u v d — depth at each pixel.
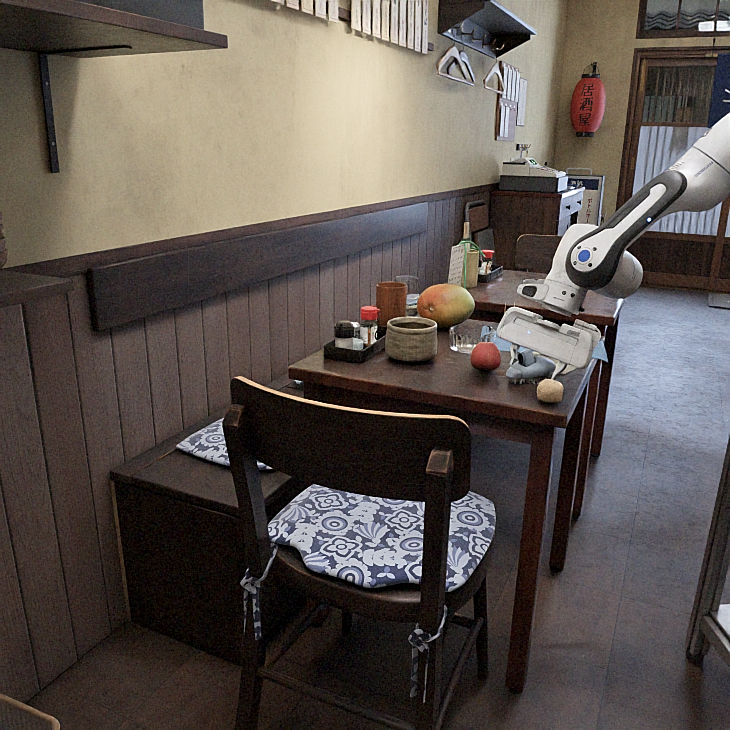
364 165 2.544
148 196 1.550
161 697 1.461
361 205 2.563
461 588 1.141
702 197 1.172
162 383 1.692
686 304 5.260
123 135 1.453
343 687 1.499
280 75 1.956
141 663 1.556
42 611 1.440
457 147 3.499
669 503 2.299
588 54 5.606
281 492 1.511
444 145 3.315
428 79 2.999
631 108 5.595
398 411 1.417
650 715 1.428
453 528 1.250
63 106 1.302
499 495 2.342
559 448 2.712
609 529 2.139
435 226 3.368
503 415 1.277
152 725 1.388
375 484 1.006
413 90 2.863
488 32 3.635
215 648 1.576
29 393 1.333
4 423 1.289
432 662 1.081
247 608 1.231
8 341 1.272
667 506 2.279
